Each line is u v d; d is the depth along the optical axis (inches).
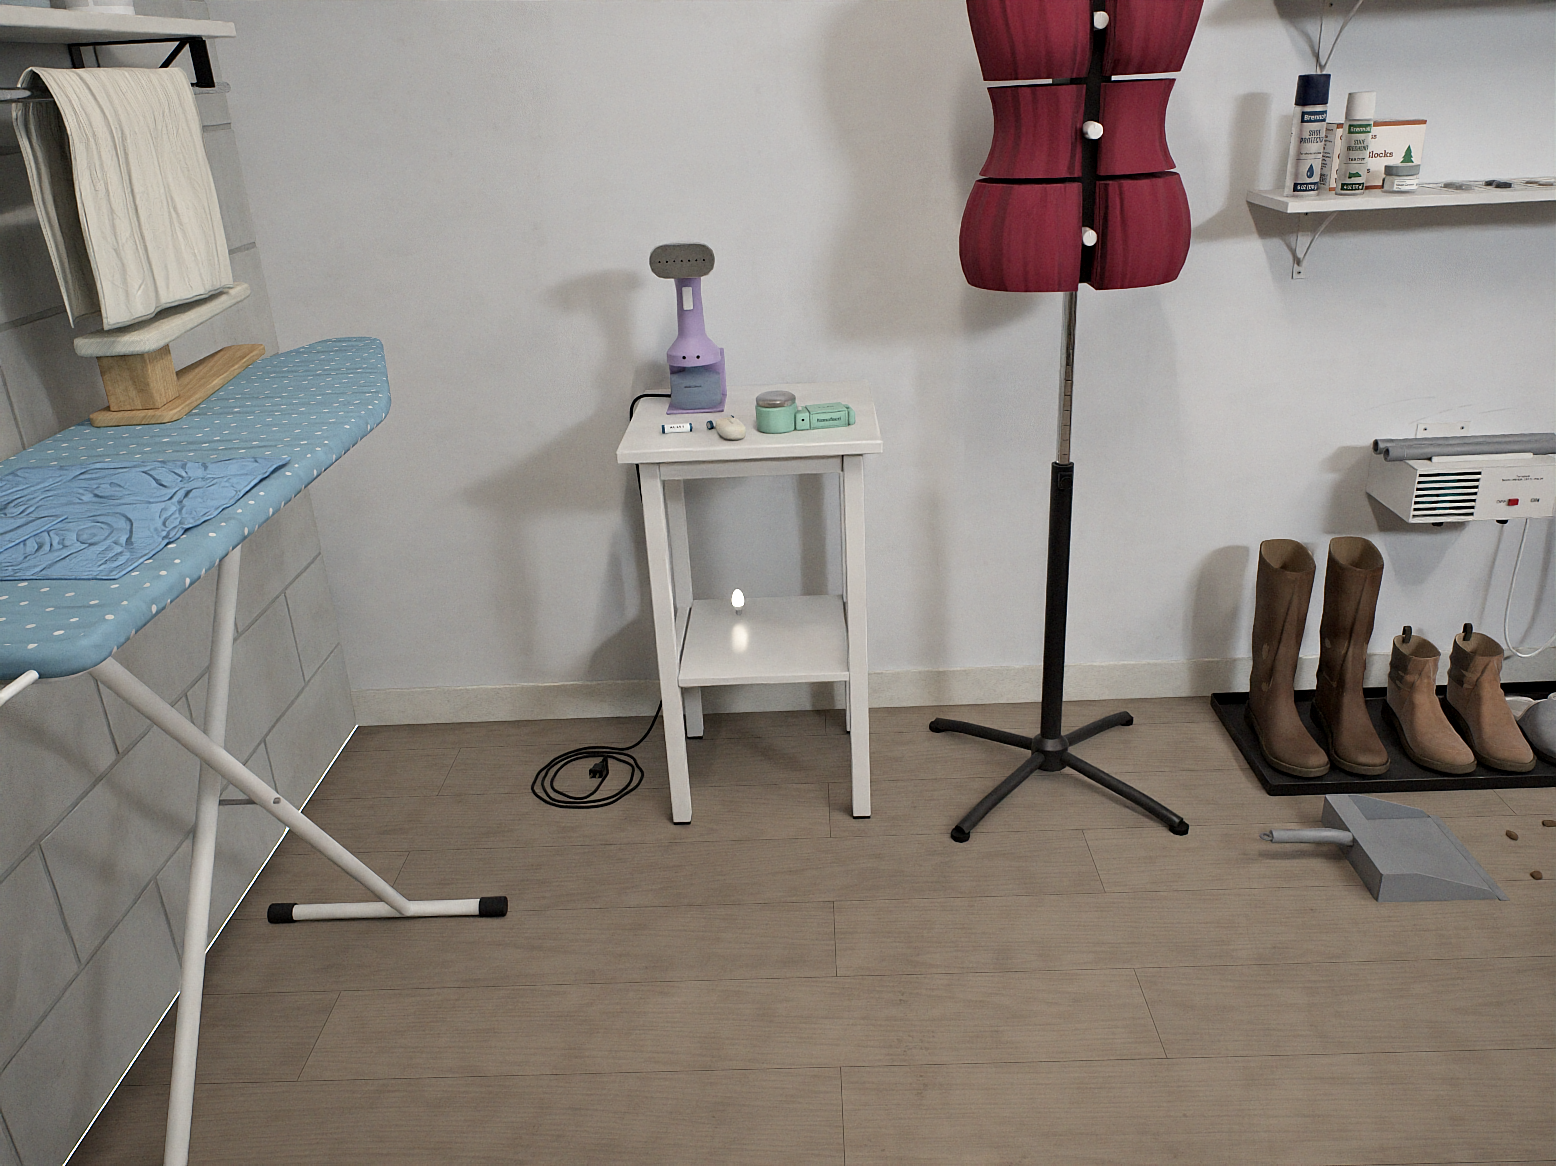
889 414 92.53
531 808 90.45
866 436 75.80
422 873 83.64
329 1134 63.13
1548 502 86.94
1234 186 85.71
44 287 63.28
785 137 84.84
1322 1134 60.14
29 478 50.67
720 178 85.97
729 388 88.90
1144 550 96.60
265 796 59.03
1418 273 87.88
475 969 74.33
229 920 79.90
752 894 79.77
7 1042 58.21
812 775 92.78
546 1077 66.01
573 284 89.01
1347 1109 61.47
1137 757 92.91
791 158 85.38
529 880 82.33
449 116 84.60
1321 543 96.16
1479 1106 61.25
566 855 84.77
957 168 85.49
